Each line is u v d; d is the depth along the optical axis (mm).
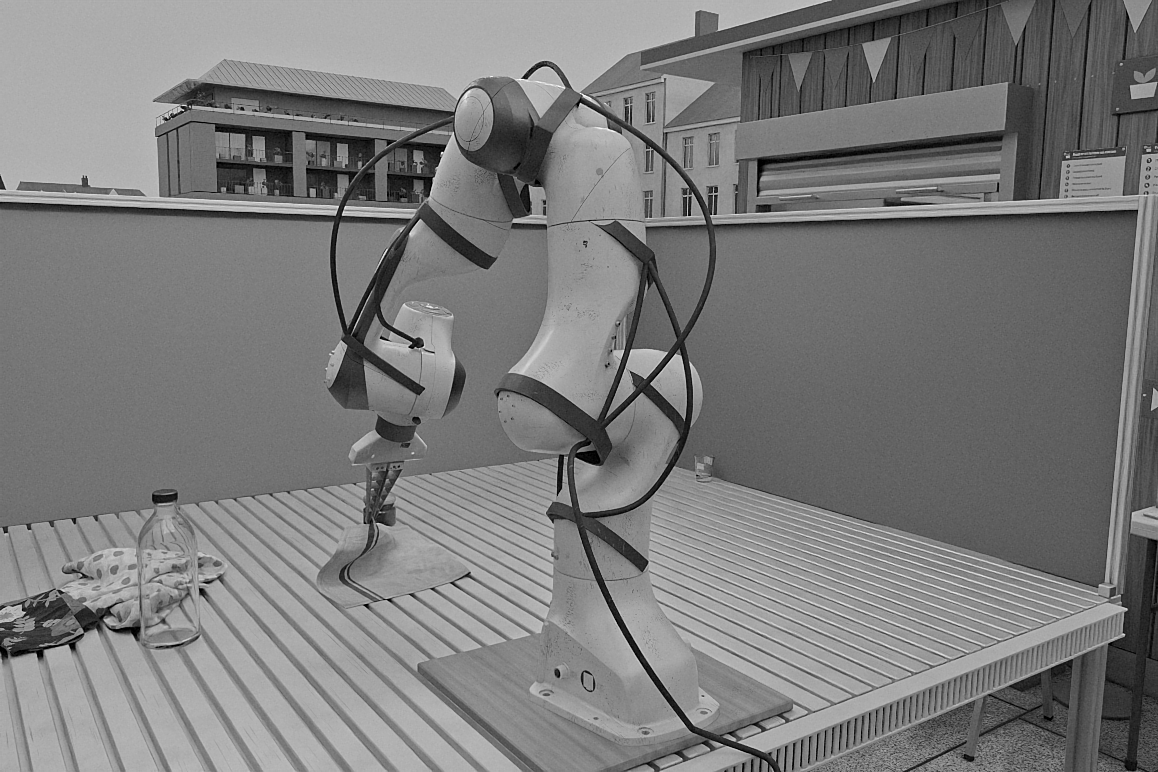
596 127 1028
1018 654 1246
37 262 1708
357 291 2057
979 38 3470
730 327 2143
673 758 954
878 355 1811
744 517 1868
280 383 1984
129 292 1800
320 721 1019
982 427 1639
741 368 2121
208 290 1881
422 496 1996
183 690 1087
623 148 1015
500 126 1008
